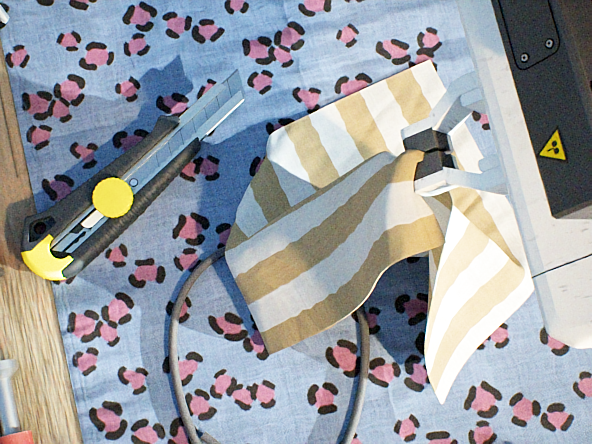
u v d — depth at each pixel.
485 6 0.411
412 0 0.641
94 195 0.594
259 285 0.563
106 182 0.595
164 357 0.596
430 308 0.503
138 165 0.608
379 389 0.591
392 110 0.624
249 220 0.604
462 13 0.418
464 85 0.422
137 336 0.599
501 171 0.408
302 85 0.630
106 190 0.594
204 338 0.599
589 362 0.593
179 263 0.608
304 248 0.531
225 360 0.596
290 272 0.544
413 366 0.594
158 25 0.639
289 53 0.634
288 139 0.618
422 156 0.434
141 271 0.607
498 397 0.590
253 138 0.623
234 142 0.623
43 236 0.595
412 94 0.626
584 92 0.312
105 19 0.641
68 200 0.600
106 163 0.621
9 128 0.627
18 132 0.627
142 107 0.628
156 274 0.607
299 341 0.555
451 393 0.590
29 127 0.626
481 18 0.412
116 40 0.638
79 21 0.640
